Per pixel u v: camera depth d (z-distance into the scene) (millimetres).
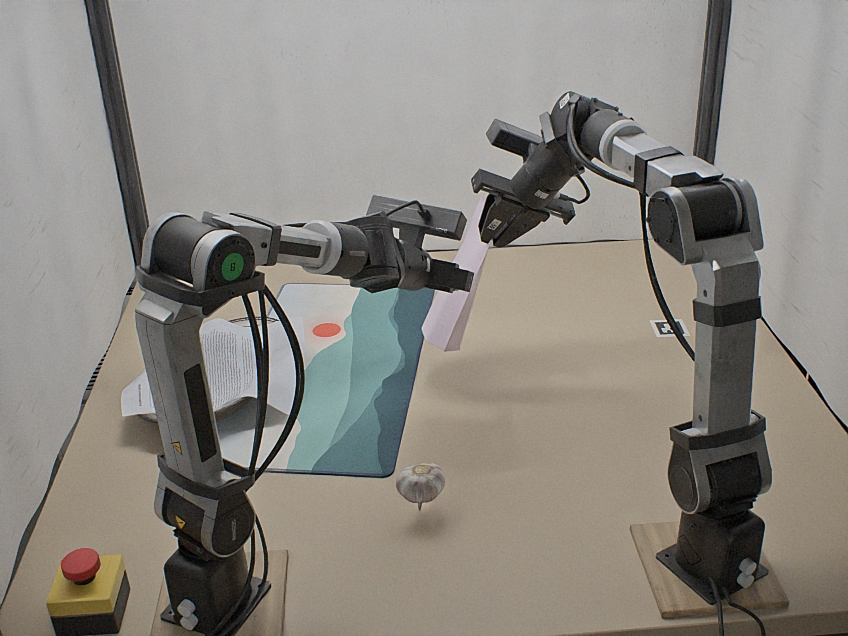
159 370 904
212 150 1731
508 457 1290
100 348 1542
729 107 1682
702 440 989
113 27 1609
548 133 1165
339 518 1195
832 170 1322
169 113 1693
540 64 1696
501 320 1612
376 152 1751
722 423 988
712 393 973
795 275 1458
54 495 1251
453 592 1080
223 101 1691
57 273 1370
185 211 1784
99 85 1630
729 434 991
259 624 1036
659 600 1046
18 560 2253
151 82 1666
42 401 1281
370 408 1395
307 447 1319
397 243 1138
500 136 1241
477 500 1216
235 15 1622
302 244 983
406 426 1359
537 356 1510
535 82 1710
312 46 1652
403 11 1638
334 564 1125
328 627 1041
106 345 1570
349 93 1699
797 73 1404
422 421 1369
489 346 1541
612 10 1661
